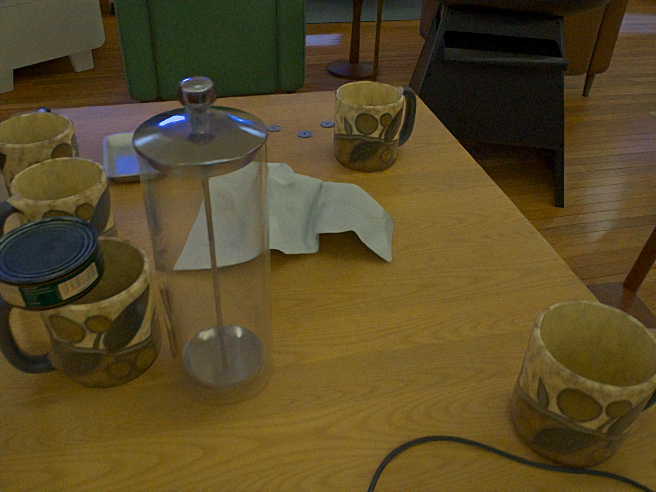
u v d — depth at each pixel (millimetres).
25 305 446
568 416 434
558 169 2162
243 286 640
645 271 1083
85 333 474
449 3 1897
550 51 2012
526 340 586
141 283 487
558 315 484
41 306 447
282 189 684
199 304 615
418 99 1080
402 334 588
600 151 2613
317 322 598
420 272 669
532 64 1865
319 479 456
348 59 3380
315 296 630
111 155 861
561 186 2184
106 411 501
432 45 2141
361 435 490
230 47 2495
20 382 523
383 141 825
